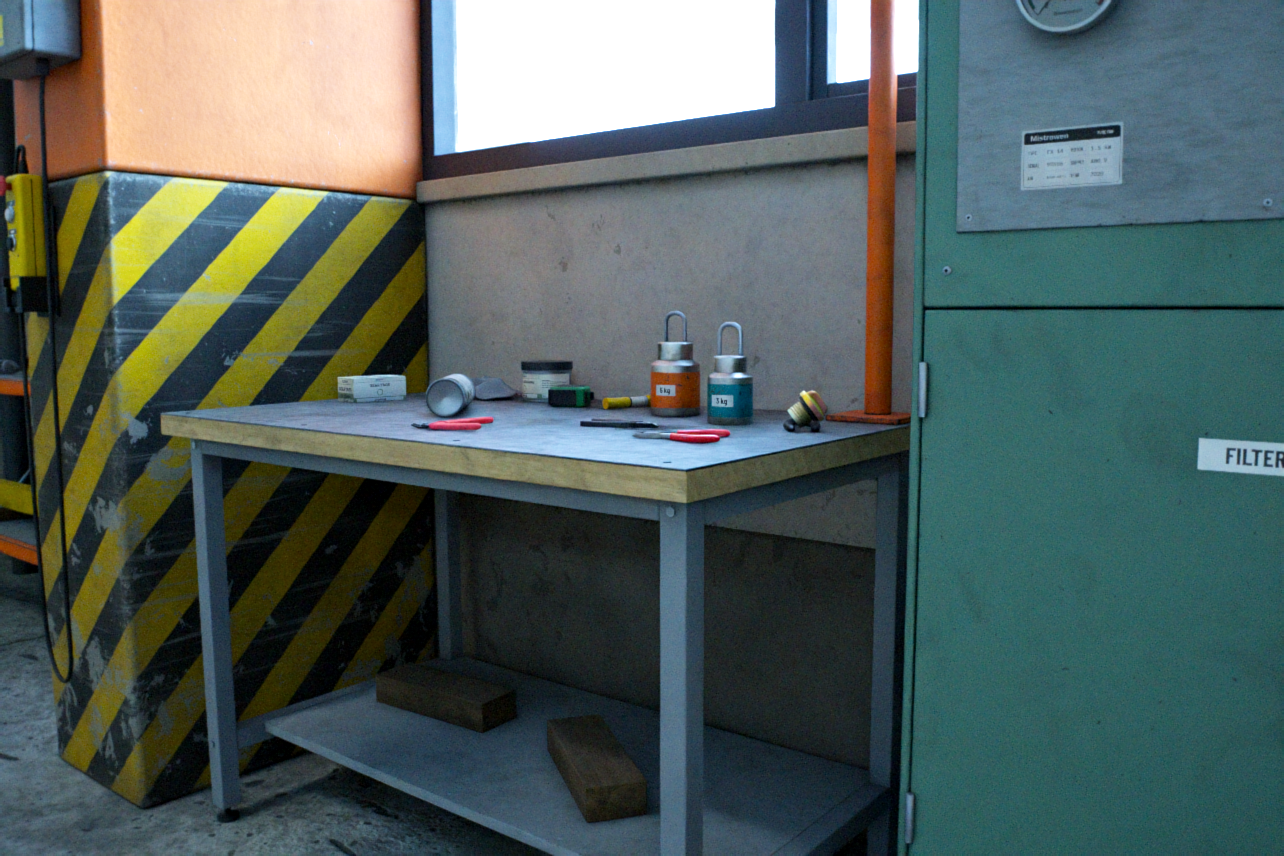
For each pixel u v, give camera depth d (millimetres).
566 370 2144
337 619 2406
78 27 1924
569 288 2272
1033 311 1091
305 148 2258
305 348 2294
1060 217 1061
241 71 2127
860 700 1924
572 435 1541
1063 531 1092
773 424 1681
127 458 1999
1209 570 1007
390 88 2422
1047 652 1113
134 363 1998
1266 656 981
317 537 2350
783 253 1940
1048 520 1100
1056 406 1085
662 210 2101
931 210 1149
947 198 1136
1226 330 979
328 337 2339
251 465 2210
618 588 2263
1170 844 1049
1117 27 1009
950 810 1198
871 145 1686
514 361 2395
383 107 2411
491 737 2003
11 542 3178
